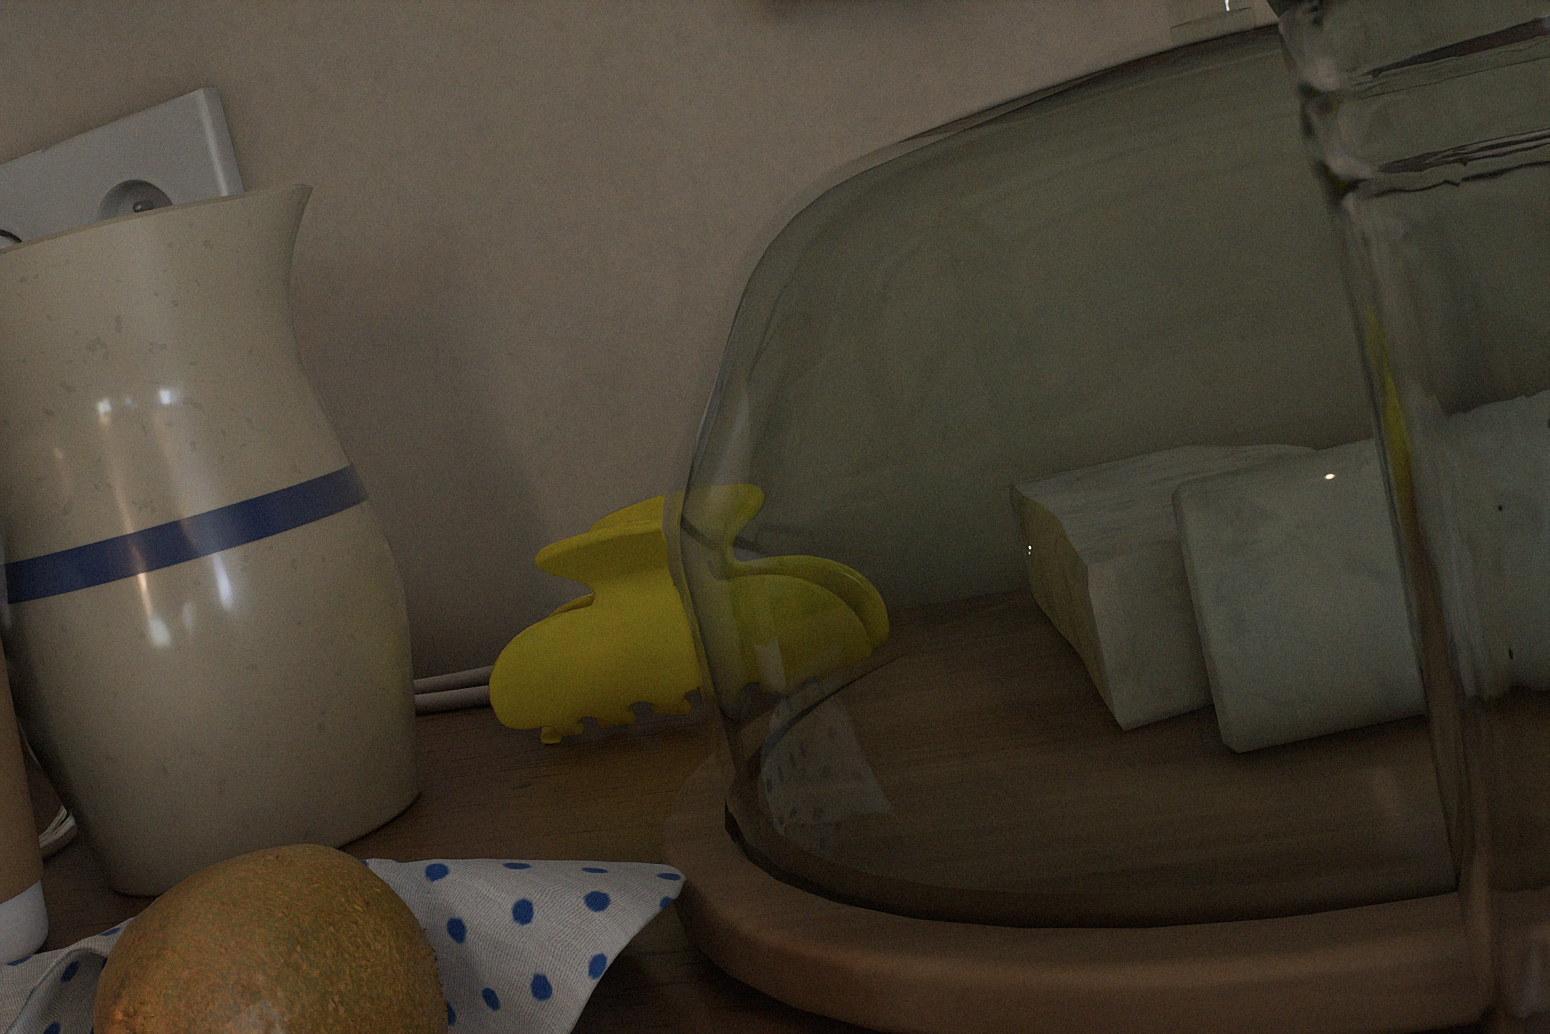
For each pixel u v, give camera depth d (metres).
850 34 0.561
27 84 0.674
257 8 0.632
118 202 0.666
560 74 0.597
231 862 0.264
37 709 0.437
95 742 0.431
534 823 0.434
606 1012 0.305
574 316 0.614
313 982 0.249
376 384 0.647
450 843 0.435
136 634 0.424
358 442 0.654
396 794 0.468
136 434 0.428
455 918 0.289
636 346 0.608
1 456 0.436
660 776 0.448
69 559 0.426
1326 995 0.221
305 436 0.456
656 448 0.613
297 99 0.634
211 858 0.440
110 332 0.425
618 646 0.486
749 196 0.583
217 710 0.429
